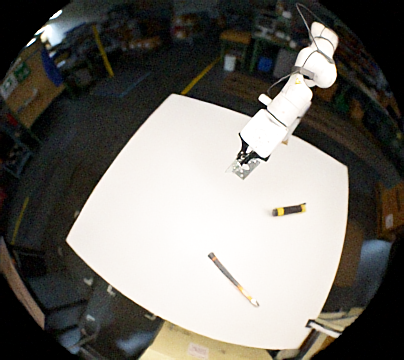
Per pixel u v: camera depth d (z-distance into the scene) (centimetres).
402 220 57.6
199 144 89.5
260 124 35.7
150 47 320.1
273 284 55.6
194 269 61.4
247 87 230.6
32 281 98.4
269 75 256.1
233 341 43.4
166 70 266.1
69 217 144.2
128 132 193.4
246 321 48.3
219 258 63.1
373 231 113.1
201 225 70.0
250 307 51.6
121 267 61.5
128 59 319.7
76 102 246.6
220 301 54.2
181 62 281.3
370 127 171.6
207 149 87.8
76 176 167.8
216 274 60.0
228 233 67.9
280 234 65.9
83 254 63.2
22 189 162.6
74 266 119.6
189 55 299.9
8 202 151.1
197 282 58.7
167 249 65.6
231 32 212.3
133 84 242.6
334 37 19.8
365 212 128.1
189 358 34.9
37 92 148.8
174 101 108.0
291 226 67.0
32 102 152.8
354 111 188.6
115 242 66.8
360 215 127.9
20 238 125.0
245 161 44.2
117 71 288.6
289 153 85.5
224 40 217.1
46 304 81.6
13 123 126.6
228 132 92.9
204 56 294.6
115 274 59.8
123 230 69.5
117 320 96.9
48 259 118.9
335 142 179.8
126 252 64.8
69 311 92.0
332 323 43.1
